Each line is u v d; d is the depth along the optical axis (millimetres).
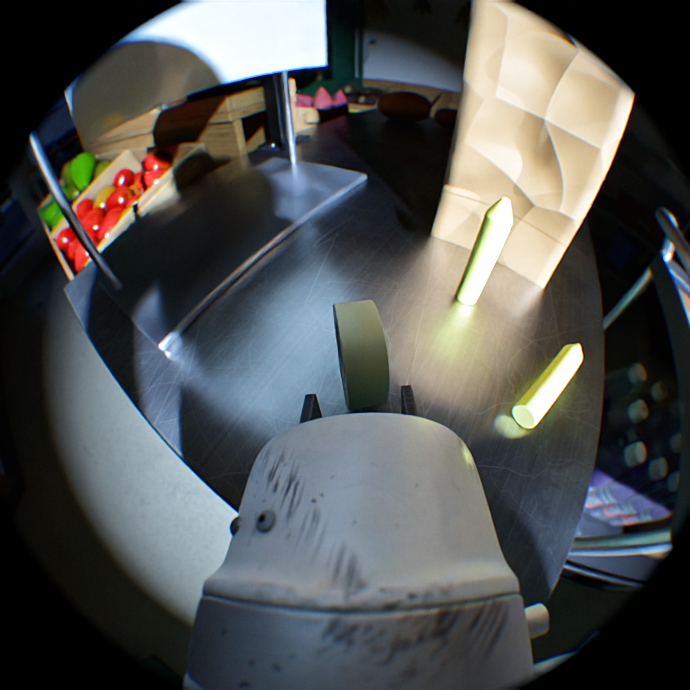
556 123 115
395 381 169
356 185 303
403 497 55
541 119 120
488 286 213
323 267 222
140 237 268
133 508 775
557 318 196
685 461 111
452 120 463
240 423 154
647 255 1388
